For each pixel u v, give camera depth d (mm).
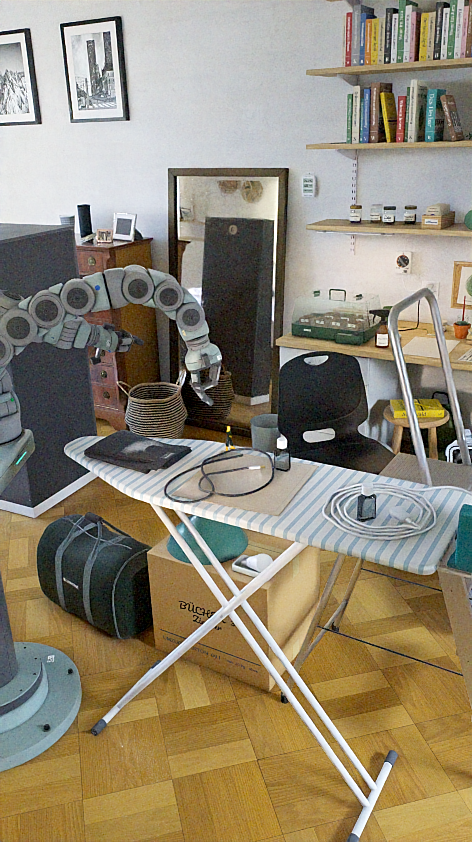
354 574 2497
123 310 4268
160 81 4043
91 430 3793
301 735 2214
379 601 2820
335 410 3189
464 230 3232
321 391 3157
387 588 2896
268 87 3736
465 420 3791
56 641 2661
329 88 3578
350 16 3177
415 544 1524
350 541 1543
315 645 2357
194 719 2288
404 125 3212
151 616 2686
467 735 2194
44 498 3543
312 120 3675
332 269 3891
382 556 1489
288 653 2481
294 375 3096
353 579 2509
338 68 3255
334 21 3460
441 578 1917
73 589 2693
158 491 1784
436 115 3143
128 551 2602
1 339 1671
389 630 2657
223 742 2199
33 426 3399
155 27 3949
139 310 4396
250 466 1874
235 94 3841
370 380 3398
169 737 2224
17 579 3039
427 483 1854
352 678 2434
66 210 4706
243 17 3680
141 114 4177
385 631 2653
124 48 4090
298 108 3692
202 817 1963
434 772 2073
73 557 2679
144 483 1827
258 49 3696
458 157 3379
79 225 4458
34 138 4642
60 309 1683
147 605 2655
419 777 2059
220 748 2178
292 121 3731
